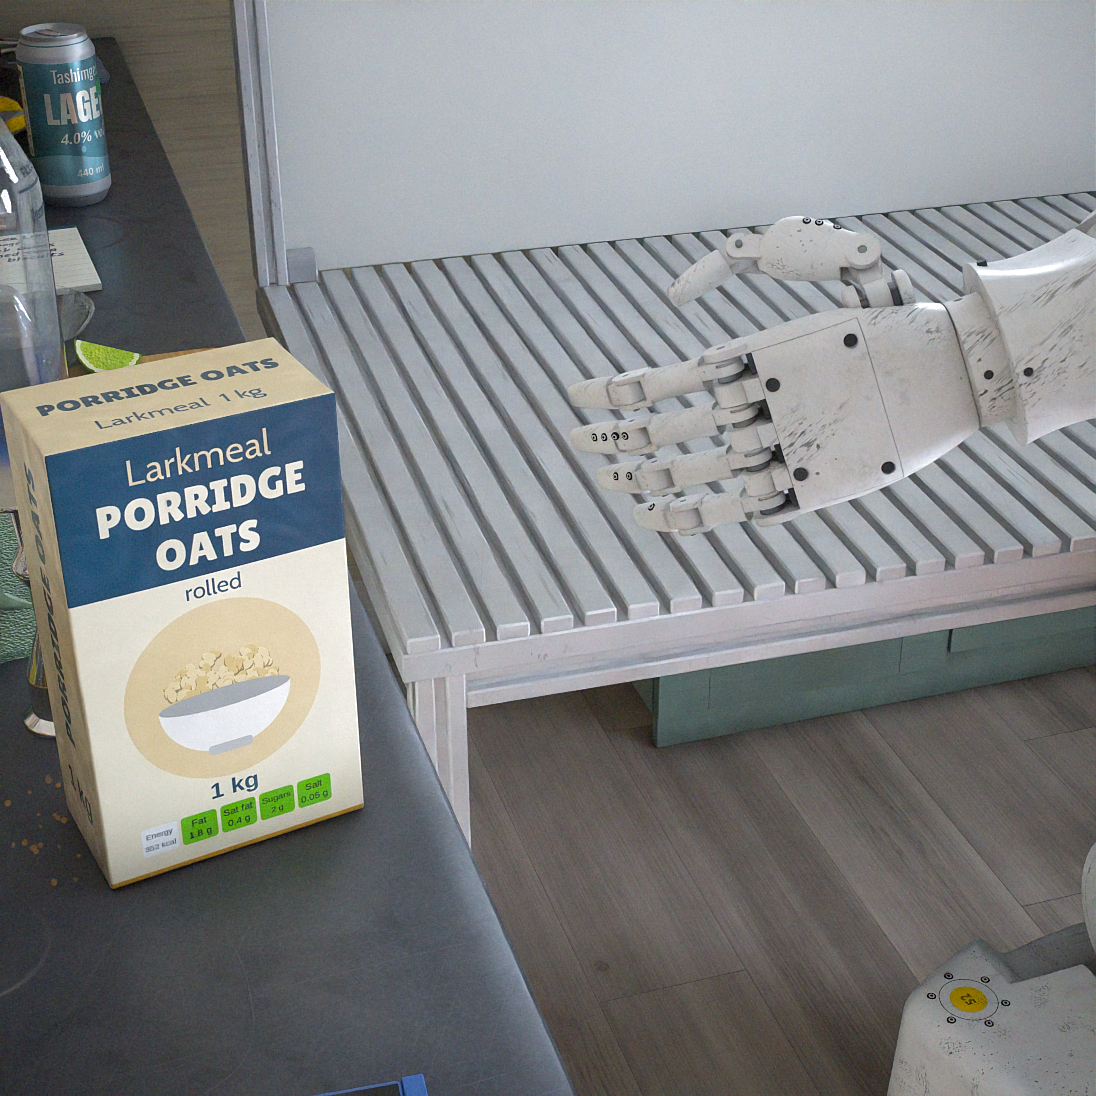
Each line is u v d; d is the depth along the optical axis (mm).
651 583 1296
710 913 2156
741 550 1317
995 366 730
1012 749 2443
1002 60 1923
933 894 2184
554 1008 2018
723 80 1847
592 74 1806
